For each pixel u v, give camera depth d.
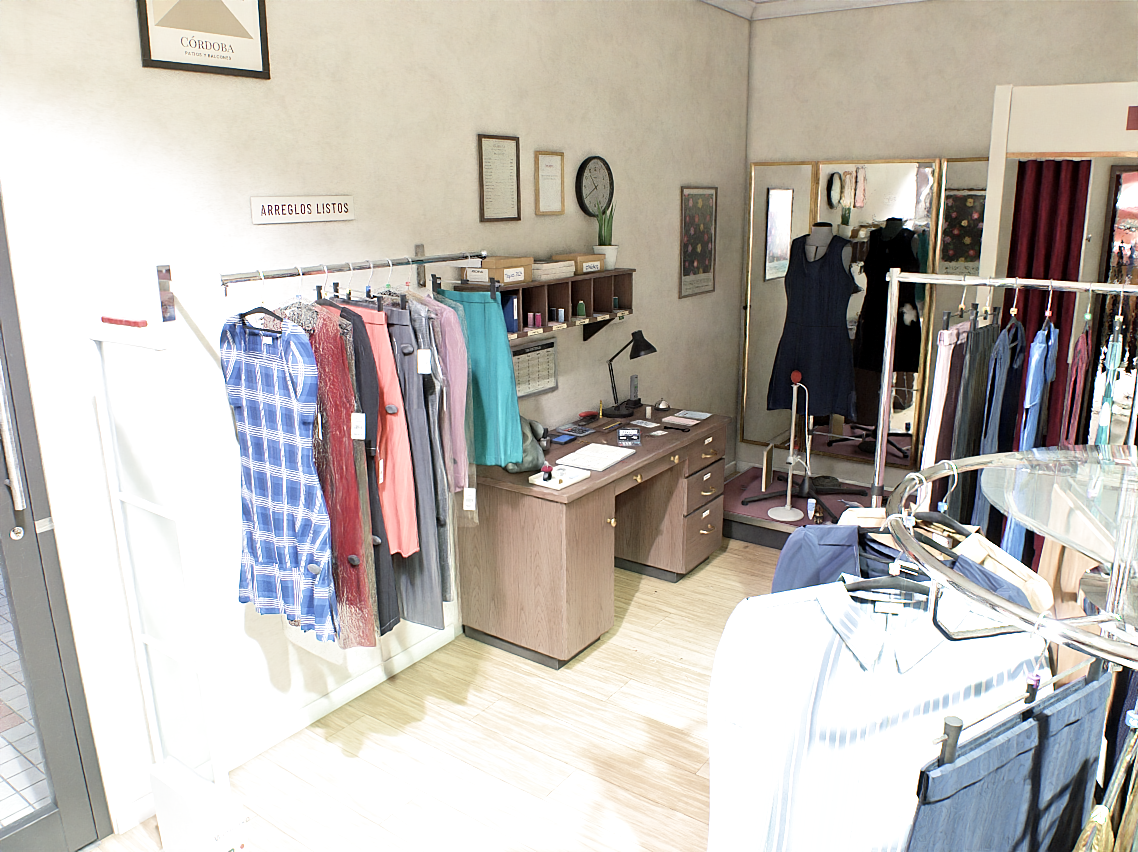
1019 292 3.530
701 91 4.754
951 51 4.529
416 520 2.599
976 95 4.505
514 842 2.464
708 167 4.941
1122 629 1.135
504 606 3.455
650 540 4.151
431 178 3.175
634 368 4.568
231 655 2.741
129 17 2.193
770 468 5.017
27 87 2.018
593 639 3.466
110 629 2.391
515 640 3.460
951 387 2.215
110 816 2.465
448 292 3.015
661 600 3.972
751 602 1.325
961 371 2.285
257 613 2.804
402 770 2.789
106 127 2.191
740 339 5.625
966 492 2.242
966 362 2.079
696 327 5.089
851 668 1.311
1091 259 4.353
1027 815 1.013
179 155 2.368
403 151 3.044
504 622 3.475
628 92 4.161
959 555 1.409
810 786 1.381
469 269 3.319
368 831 2.509
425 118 3.107
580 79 3.832
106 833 2.464
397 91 2.981
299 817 2.566
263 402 2.390
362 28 2.817
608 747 2.902
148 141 2.289
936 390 2.107
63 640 2.294
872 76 4.796
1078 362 1.945
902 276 2.291
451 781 2.734
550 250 3.828
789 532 4.435
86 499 2.288
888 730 1.325
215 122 2.441
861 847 1.390
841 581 1.313
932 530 1.559
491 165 3.423
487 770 2.788
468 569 3.533
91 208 2.191
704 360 5.236
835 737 1.348
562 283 3.663
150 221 2.328
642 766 2.799
